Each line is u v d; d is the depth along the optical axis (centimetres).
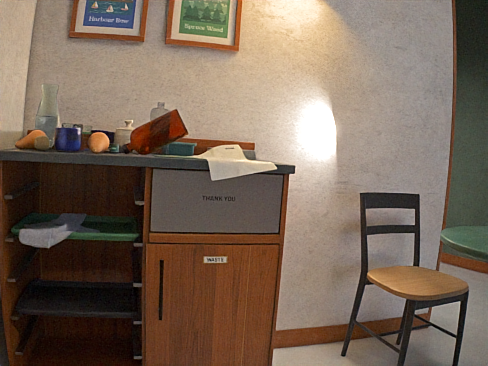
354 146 193.4
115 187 163.9
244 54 175.2
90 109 160.8
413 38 197.2
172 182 125.9
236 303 134.9
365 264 177.9
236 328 135.8
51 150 129.4
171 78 168.2
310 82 184.4
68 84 157.4
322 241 193.8
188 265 129.4
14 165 125.9
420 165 205.0
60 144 119.5
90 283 154.8
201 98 172.3
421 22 197.9
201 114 173.0
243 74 176.0
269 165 130.3
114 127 164.2
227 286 133.5
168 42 164.1
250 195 132.8
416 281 163.7
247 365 138.4
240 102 176.9
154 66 165.9
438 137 206.7
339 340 201.9
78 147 123.0
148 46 164.3
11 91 132.7
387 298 207.9
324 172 190.5
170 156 129.5
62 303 135.4
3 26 112.8
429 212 209.6
